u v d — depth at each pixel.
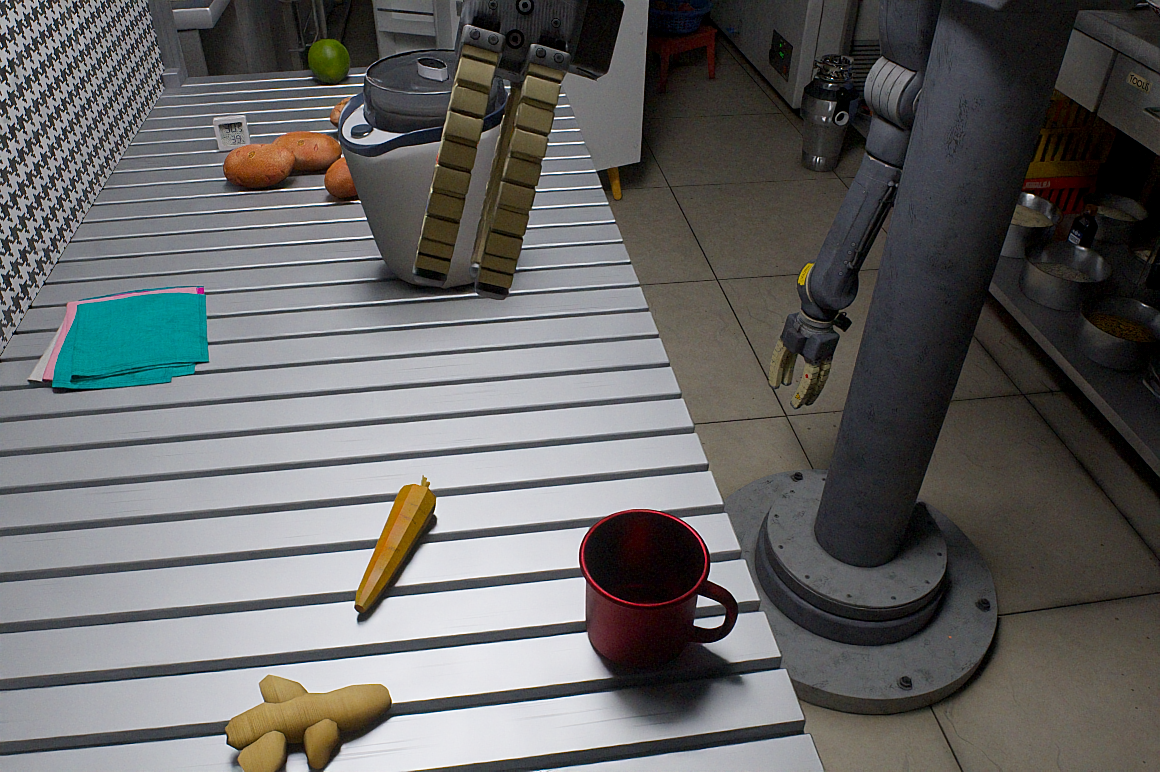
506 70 0.419
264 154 1.194
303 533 0.727
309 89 1.536
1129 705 1.449
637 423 0.838
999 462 1.921
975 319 1.217
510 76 0.437
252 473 0.782
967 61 1.001
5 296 0.940
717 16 4.152
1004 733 1.413
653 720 0.596
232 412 0.848
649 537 0.651
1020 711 1.444
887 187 1.405
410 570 0.697
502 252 0.412
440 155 0.393
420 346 0.933
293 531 0.728
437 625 0.656
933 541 1.554
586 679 0.621
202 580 0.687
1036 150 2.440
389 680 0.619
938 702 1.460
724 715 0.599
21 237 0.985
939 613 1.546
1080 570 1.681
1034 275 2.050
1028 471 1.899
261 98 1.503
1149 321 1.919
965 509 1.810
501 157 0.475
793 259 2.603
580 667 0.629
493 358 0.917
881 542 1.470
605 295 1.013
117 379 0.880
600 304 0.998
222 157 1.311
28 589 0.677
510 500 0.758
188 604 0.669
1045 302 2.053
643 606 0.573
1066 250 2.137
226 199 1.202
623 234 2.715
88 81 1.206
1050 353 1.951
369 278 1.041
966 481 1.875
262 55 2.360
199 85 1.563
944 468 1.906
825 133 2.981
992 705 1.454
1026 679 1.492
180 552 0.709
